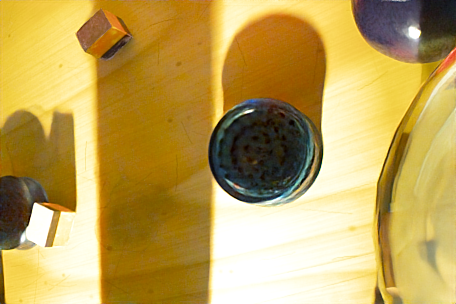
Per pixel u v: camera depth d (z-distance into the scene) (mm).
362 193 233
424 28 183
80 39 335
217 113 290
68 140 366
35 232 340
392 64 229
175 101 310
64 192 363
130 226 322
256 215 268
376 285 224
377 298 222
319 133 250
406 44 192
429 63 218
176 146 306
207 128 294
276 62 270
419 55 193
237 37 287
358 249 231
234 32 288
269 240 261
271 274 258
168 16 321
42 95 390
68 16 381
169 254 301
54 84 383
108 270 329
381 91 232
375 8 195
